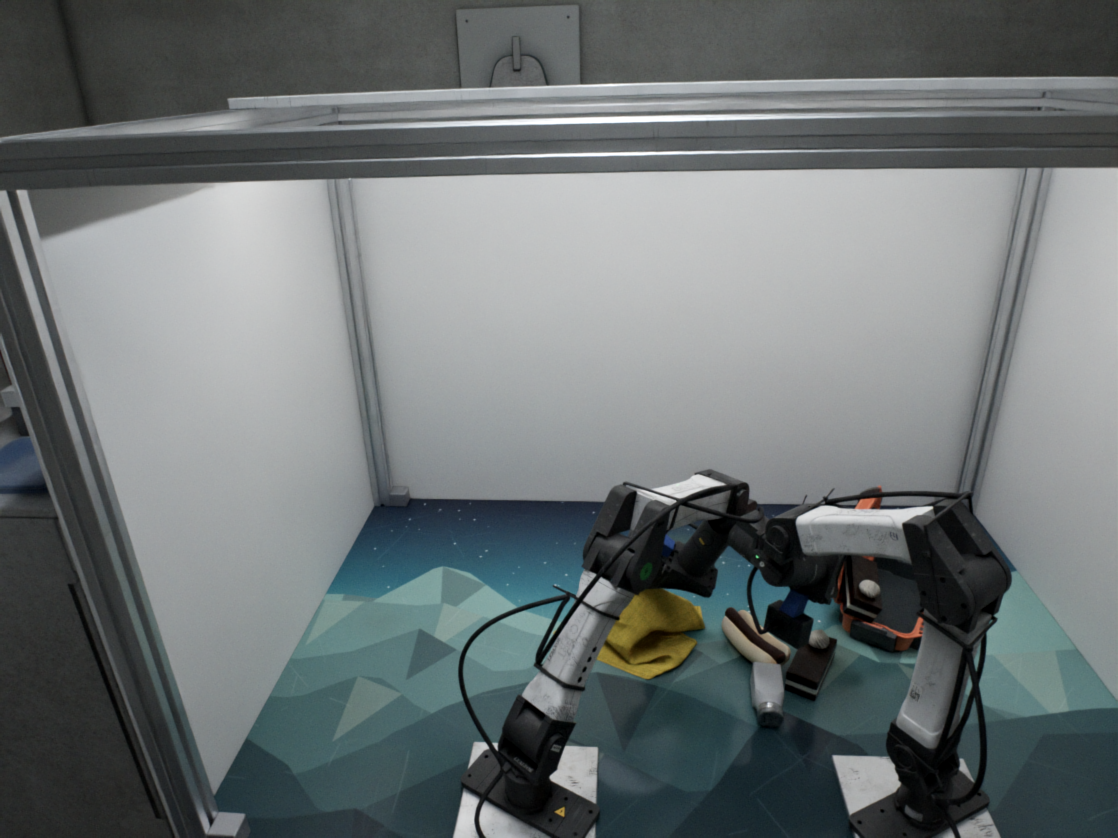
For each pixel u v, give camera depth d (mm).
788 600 1182
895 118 569
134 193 907
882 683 1256
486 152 613
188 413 1030
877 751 1131
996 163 576
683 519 1113
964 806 1017
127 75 2201
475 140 601
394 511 1804
